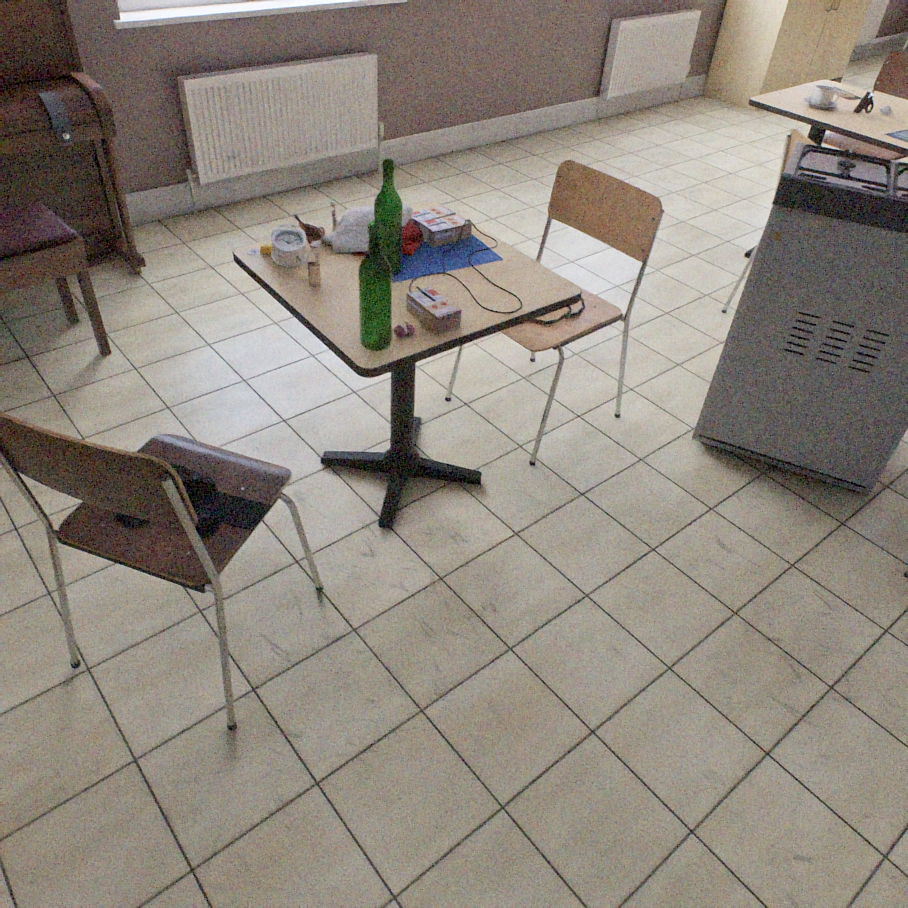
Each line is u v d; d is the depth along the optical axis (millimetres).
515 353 3110
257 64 3789
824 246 2124
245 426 2657
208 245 3684
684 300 3534
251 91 3750
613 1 5072
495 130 4998
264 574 2161
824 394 2373
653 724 1873
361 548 2257
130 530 1665
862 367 2272
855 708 1940
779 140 5416
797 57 5904
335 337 1768
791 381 2395
